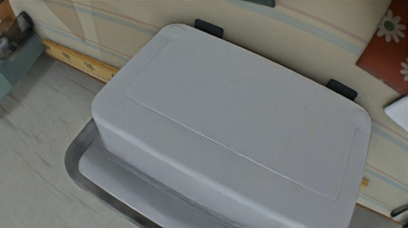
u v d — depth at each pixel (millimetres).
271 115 157
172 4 194
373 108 171
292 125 155
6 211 351
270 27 167
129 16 231
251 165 140
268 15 160
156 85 163
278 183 135
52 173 384
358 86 165
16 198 363
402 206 243
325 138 152
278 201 130
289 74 176
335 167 142
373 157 213
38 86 462
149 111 153
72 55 353
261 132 151
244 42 191
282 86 170
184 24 195
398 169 203
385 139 187
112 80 163
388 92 151
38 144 407
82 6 253
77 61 361
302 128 154
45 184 376
